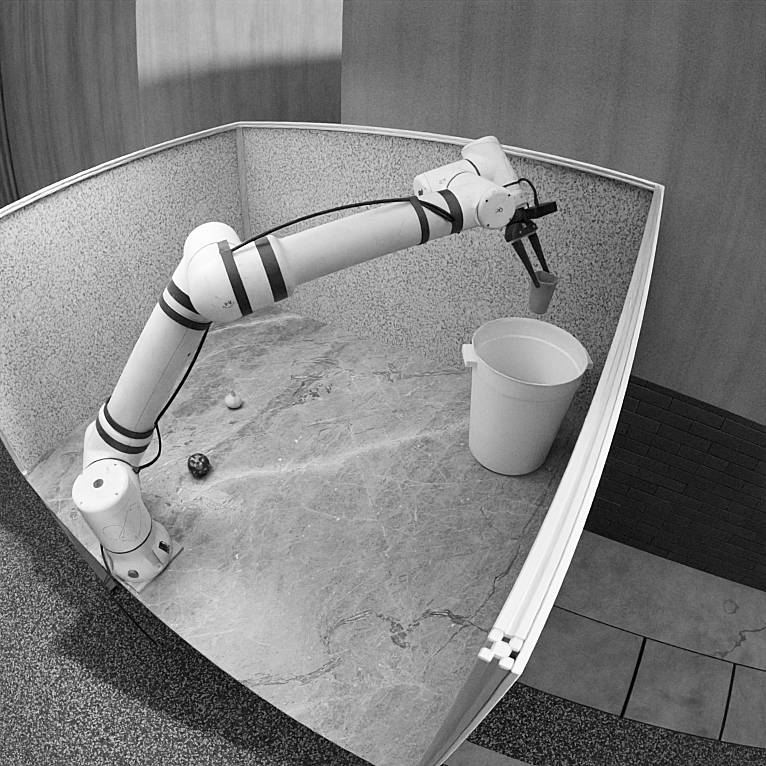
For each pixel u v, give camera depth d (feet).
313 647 3.308
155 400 3.444
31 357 4.115
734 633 5.525
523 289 4.989
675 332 4.865
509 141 4.606
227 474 4.595
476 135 4.732
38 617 5.317
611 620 5.969
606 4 3.227
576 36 3.586
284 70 9.169
